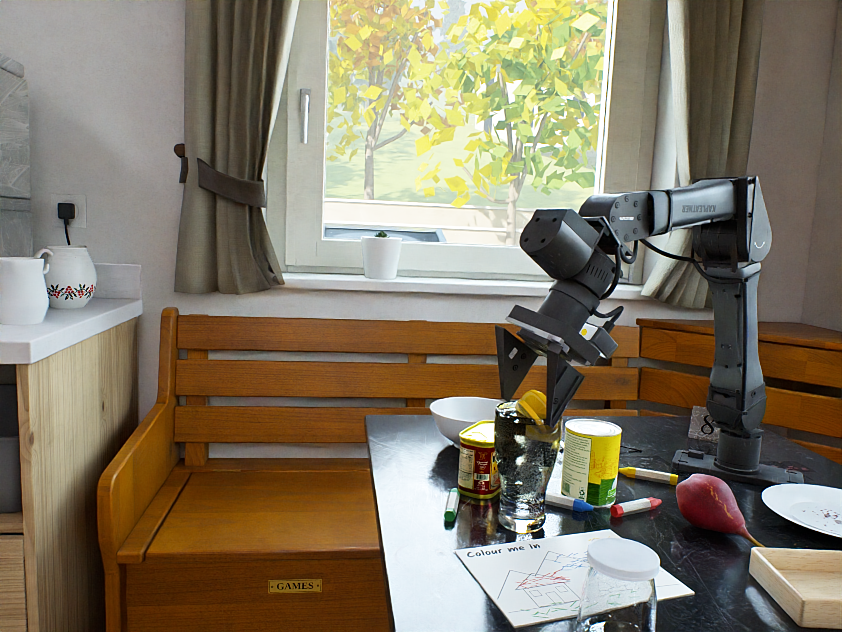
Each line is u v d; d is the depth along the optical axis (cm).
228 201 159.4
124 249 167.1
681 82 170.1
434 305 179.8
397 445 109.2
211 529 135.3
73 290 143.7
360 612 138.1
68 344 122.6
